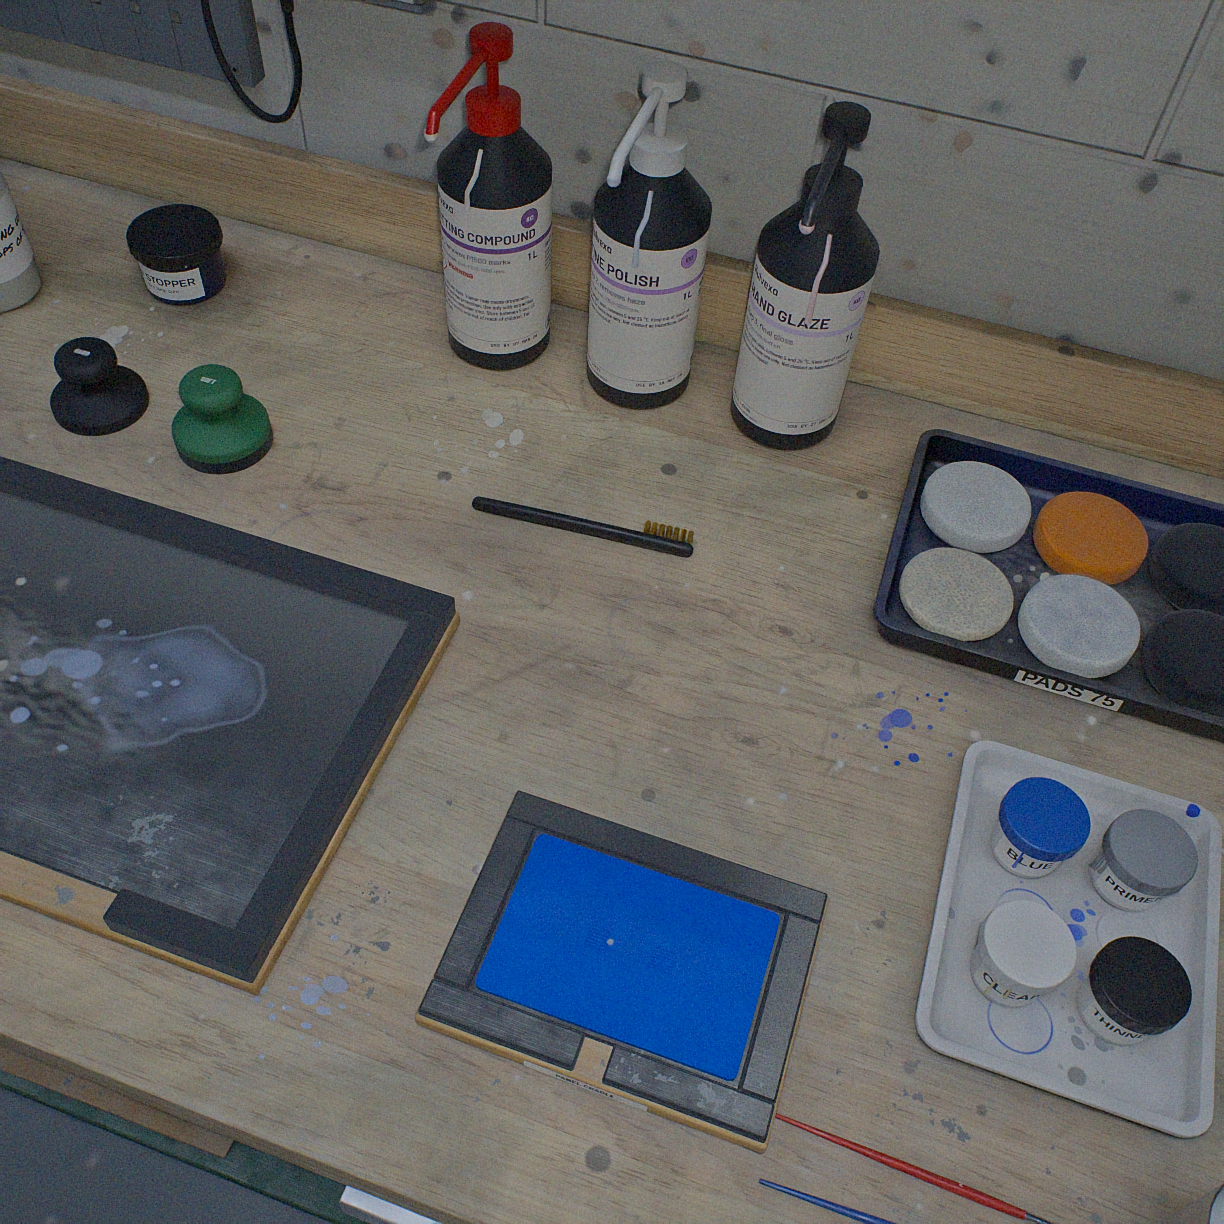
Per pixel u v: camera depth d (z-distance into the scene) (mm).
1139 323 930
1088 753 805
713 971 676
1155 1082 671
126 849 706
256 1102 642
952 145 875
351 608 823
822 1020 685
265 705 772
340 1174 635
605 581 875
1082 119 831
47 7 1026
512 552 887
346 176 1037
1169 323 922
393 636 810
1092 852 757
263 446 928
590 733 795
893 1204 627
